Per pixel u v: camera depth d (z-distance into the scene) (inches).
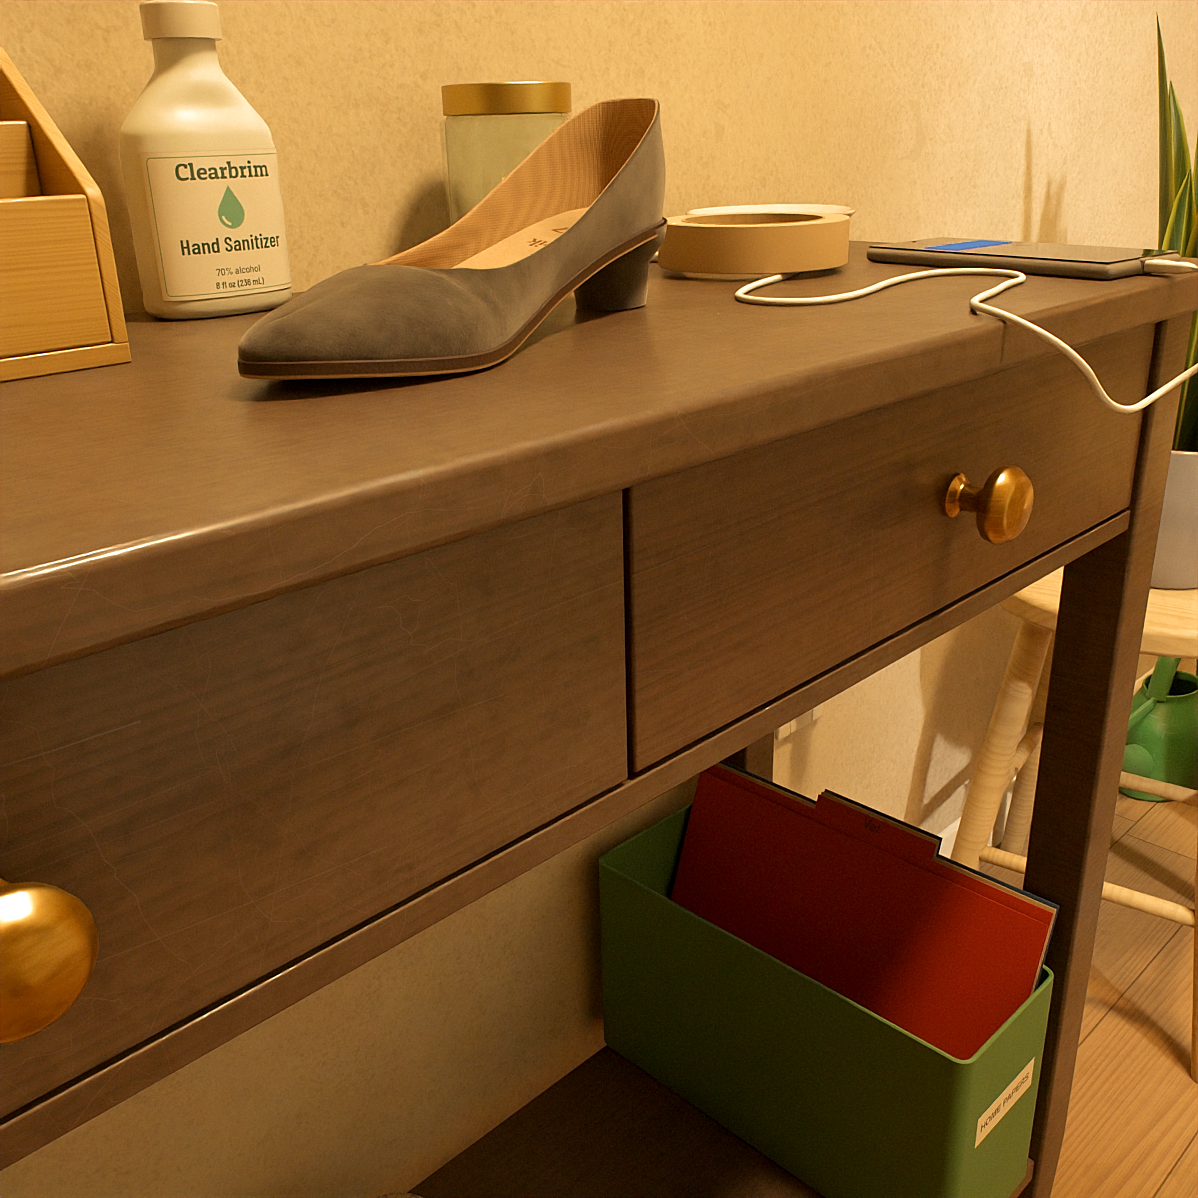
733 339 17.96
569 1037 39.18
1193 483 41.66
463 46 26.98
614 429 13.23
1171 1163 41.94
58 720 10.28
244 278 21.60
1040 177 47.27
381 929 13.60
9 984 9.20
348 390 15.15
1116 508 26.18
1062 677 29.19
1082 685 28.87
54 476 11.62
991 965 31.57
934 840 33.12
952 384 18.30
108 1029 11.39
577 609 14.61
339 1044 31.91
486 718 13.96
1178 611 41.93
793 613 18.05
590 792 15.67
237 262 21.43
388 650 12.67
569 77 29.34
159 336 19.75
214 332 20.00
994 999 31.47
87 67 21.51
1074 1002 32.40
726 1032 33.96
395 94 26.05
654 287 24.01
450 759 13.71
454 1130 36.18
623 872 37.31
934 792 54.40
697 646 16.54
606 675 15.31
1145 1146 42.65
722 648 16.97
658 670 16.05
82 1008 11.14
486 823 14.41
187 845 11.51
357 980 31.79
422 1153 35.40
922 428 19.41
